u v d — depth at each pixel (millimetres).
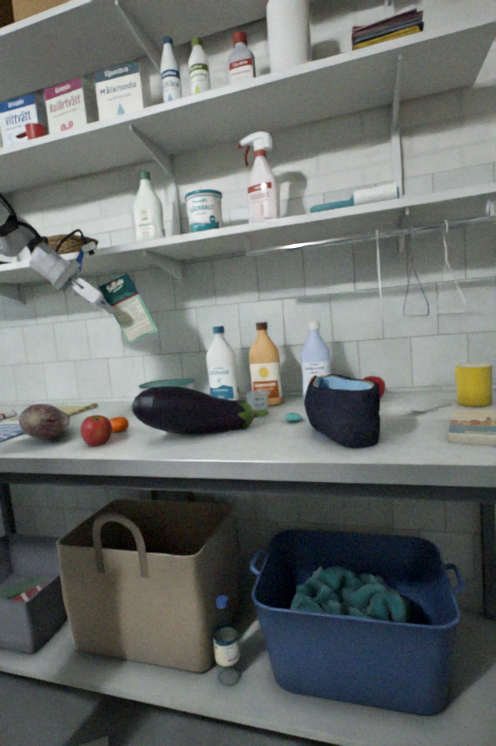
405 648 906
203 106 1081
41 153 1267
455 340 1197
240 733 1165
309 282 1298
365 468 678
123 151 1304
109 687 1093
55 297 1587
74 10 1133
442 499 689
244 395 1410
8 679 1425
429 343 1218
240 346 1392
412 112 1159
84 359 1584
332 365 1310
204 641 1098
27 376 1676
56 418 968
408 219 1085
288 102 1098
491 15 854
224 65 1295
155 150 1265
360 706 978
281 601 1246
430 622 1171
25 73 1378
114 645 1180
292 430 920
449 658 905
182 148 1319
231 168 1329
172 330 1459
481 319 1170
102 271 1512
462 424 787
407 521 1302
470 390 986
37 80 1420
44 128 1243
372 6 1155
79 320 1568
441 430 822
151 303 1469
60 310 1588
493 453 671
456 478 638
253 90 1028
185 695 1049
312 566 1314
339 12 1181
